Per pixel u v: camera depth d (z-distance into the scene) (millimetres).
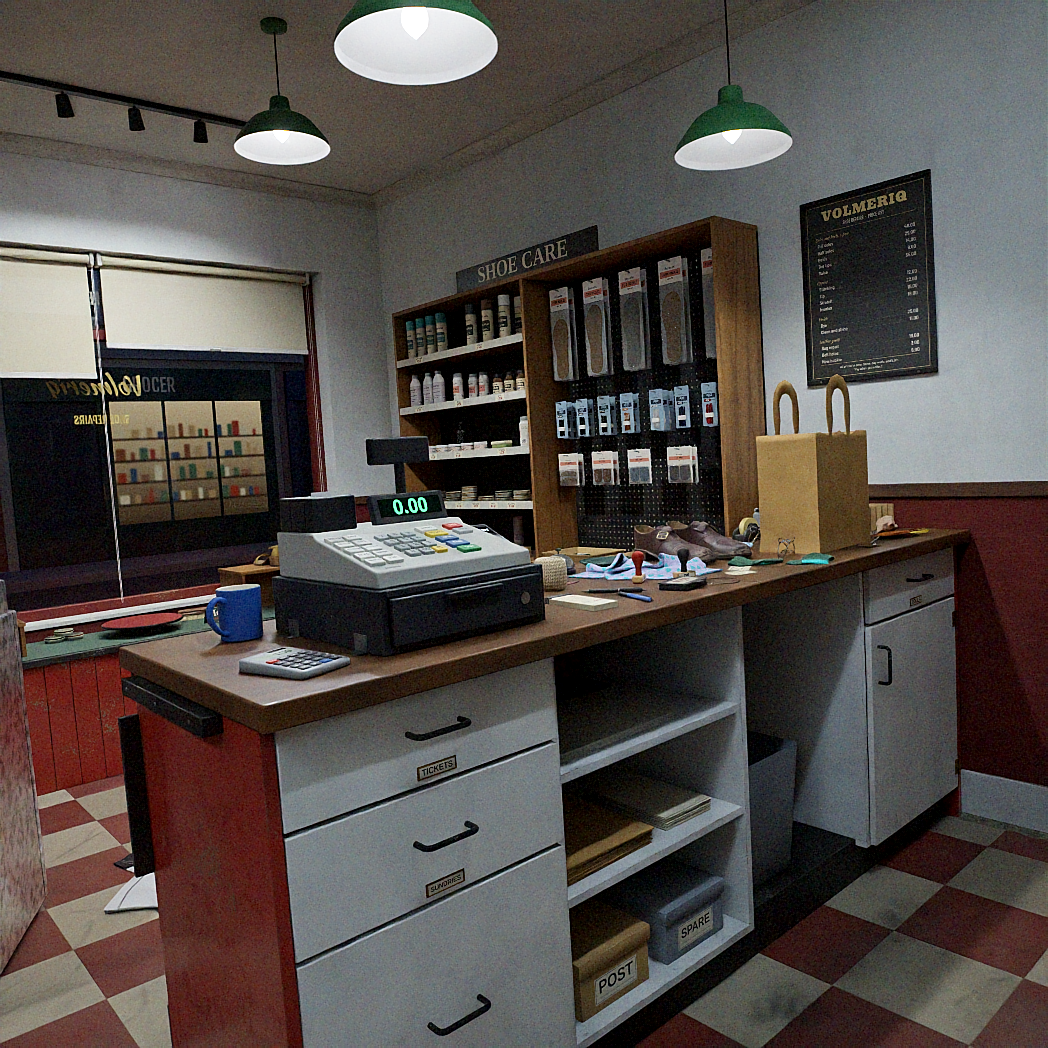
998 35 2439
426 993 1348
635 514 3621
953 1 2519
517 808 1470
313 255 4647
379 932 1290
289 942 1192
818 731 2419
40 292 3842
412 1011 1331
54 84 3197
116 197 3975
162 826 1520
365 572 1400
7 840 2204
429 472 4545
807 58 2881
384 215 4846
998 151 2471
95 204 3915
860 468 2466
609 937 1744
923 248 2652
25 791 2374
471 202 4267
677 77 3281
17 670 2396
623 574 2074
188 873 1438
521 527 4090
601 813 1877
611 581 2022
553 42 3163
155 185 4091
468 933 1402
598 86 3528
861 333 2829
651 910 1848
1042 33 2355
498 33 3070
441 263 4495
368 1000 1278
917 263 2670
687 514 3414
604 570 2123
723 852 2009
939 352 2654
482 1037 1425
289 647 1392
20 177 3710
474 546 1552
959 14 2511
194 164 4148
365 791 1271
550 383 3760
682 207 3324
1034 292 2438
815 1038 1743
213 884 1352
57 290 3890
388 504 1672
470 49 1760
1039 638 2515
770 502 2366
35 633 3778
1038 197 2406
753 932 2038
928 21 2578
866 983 1910
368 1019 1278
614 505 3703
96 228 3920
